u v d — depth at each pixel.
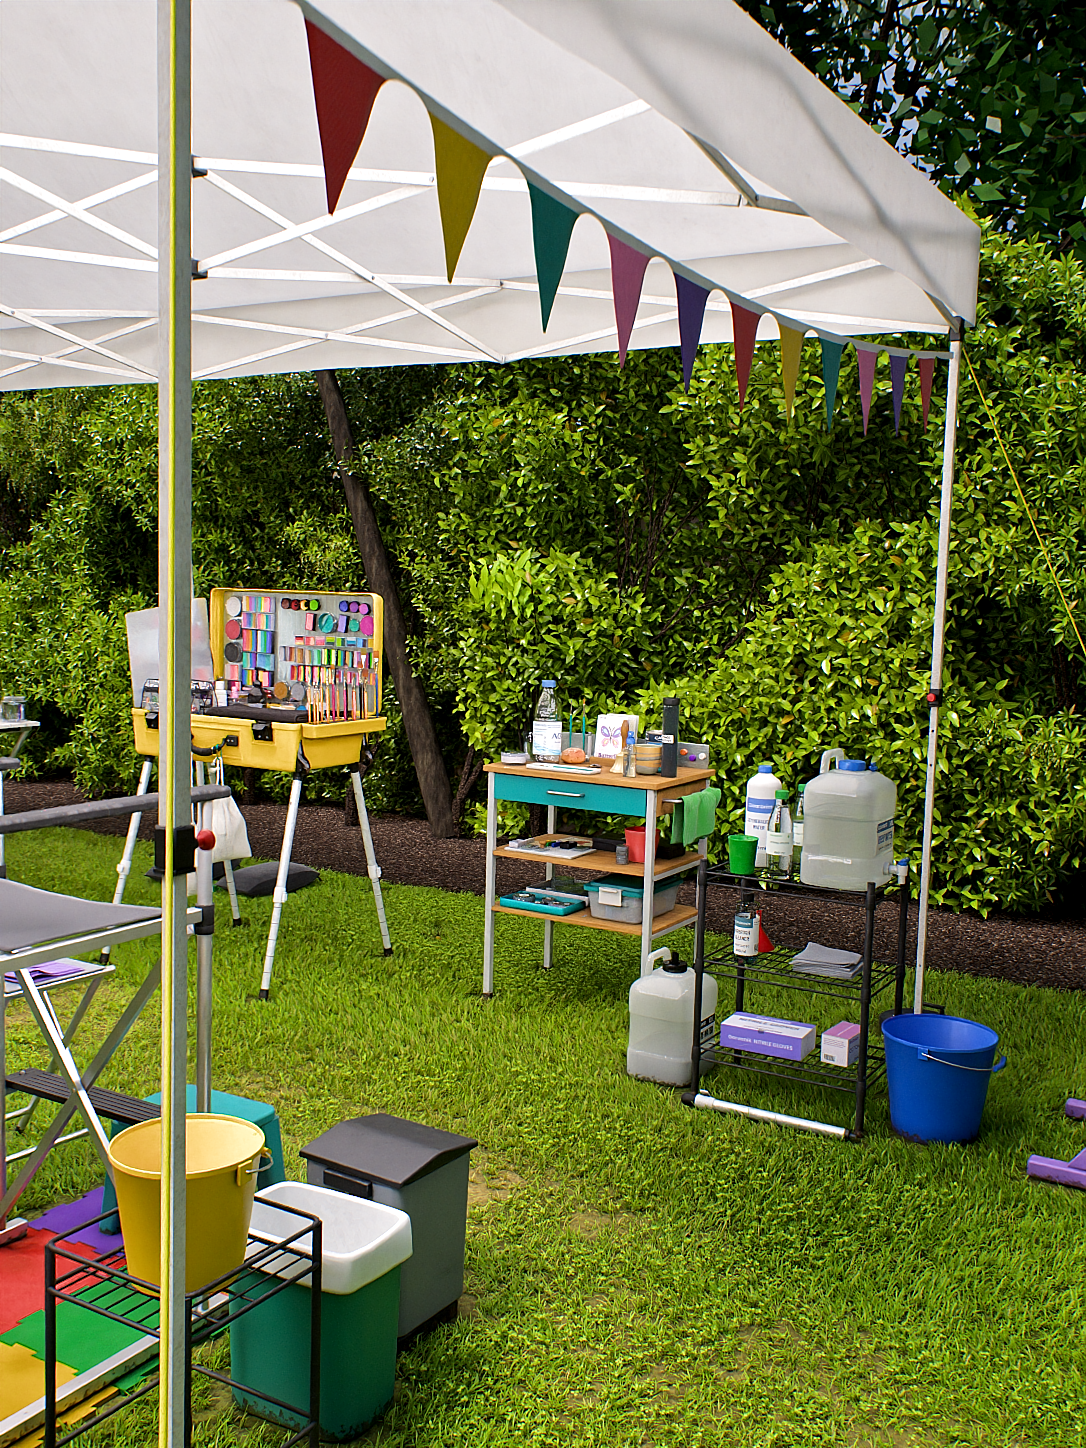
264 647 4.911
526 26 3.630
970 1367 2.391
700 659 6.596
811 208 2.880
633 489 6.947
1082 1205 2.995
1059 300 5.730
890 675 5.714
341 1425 2.127
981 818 5.660
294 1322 2.133
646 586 6.565
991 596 5.437
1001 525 5.472
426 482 7.135
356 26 3.801
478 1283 2.620
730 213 4.156
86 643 7.919
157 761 7.800
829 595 6.167
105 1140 2.471
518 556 6.587
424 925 5.299
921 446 6.174
